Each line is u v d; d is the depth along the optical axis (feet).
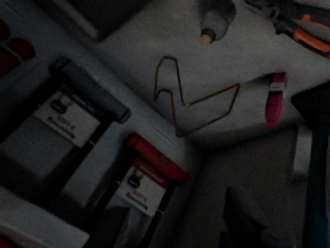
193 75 1.972
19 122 1.470
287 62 1.750
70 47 1.936
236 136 2.302
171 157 2.262
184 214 2.142
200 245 1.821
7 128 1.422
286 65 1.766
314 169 1.630
